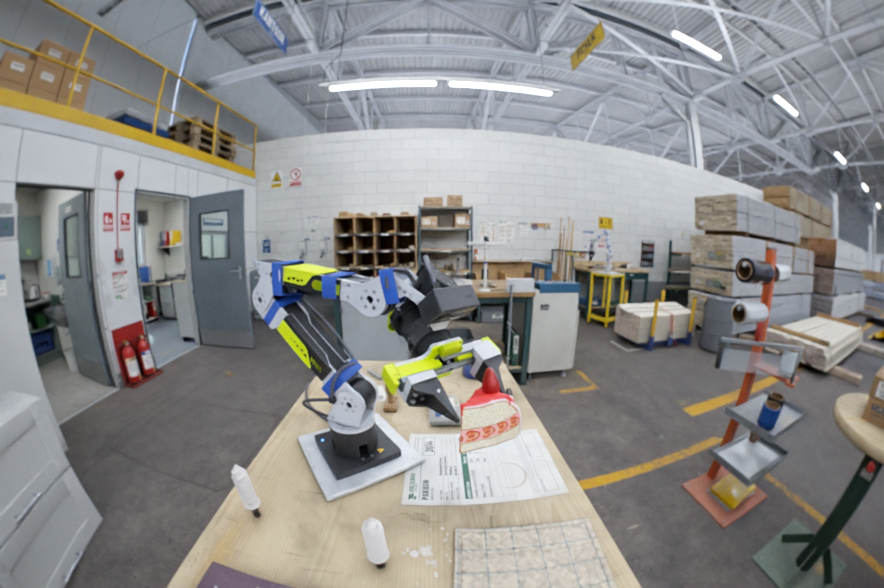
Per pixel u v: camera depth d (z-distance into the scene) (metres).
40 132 0.753
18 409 0.341
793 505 0.584
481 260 5.108
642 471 1.329
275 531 0.321
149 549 0.614
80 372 1.811
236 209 3.074
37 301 1.581
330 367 0.489
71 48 1.298
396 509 0.403
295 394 2.382
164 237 4.545
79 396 1.461
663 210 5.224
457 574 0.279
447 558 0.310
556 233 5.210
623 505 1.119
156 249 4.587
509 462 0.517
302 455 0.517
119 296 1.957
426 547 0.329
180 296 3.292
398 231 4.937
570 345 2.685
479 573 0.279
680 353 3.009
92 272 1.650
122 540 0.569
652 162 5.046
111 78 2.422
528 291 2.480
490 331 4.345
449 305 0.361
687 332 3.258
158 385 2.103
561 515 0.370
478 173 4.982
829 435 0.819
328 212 4.971
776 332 2.329
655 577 0.656
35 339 1.550
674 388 2.219
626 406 2.078
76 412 1.245
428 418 0.687
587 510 0.369
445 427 0.649
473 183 5.007
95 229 1.603
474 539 0.338
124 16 2.013
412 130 4.806
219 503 1.065
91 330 1.697
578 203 5.136
